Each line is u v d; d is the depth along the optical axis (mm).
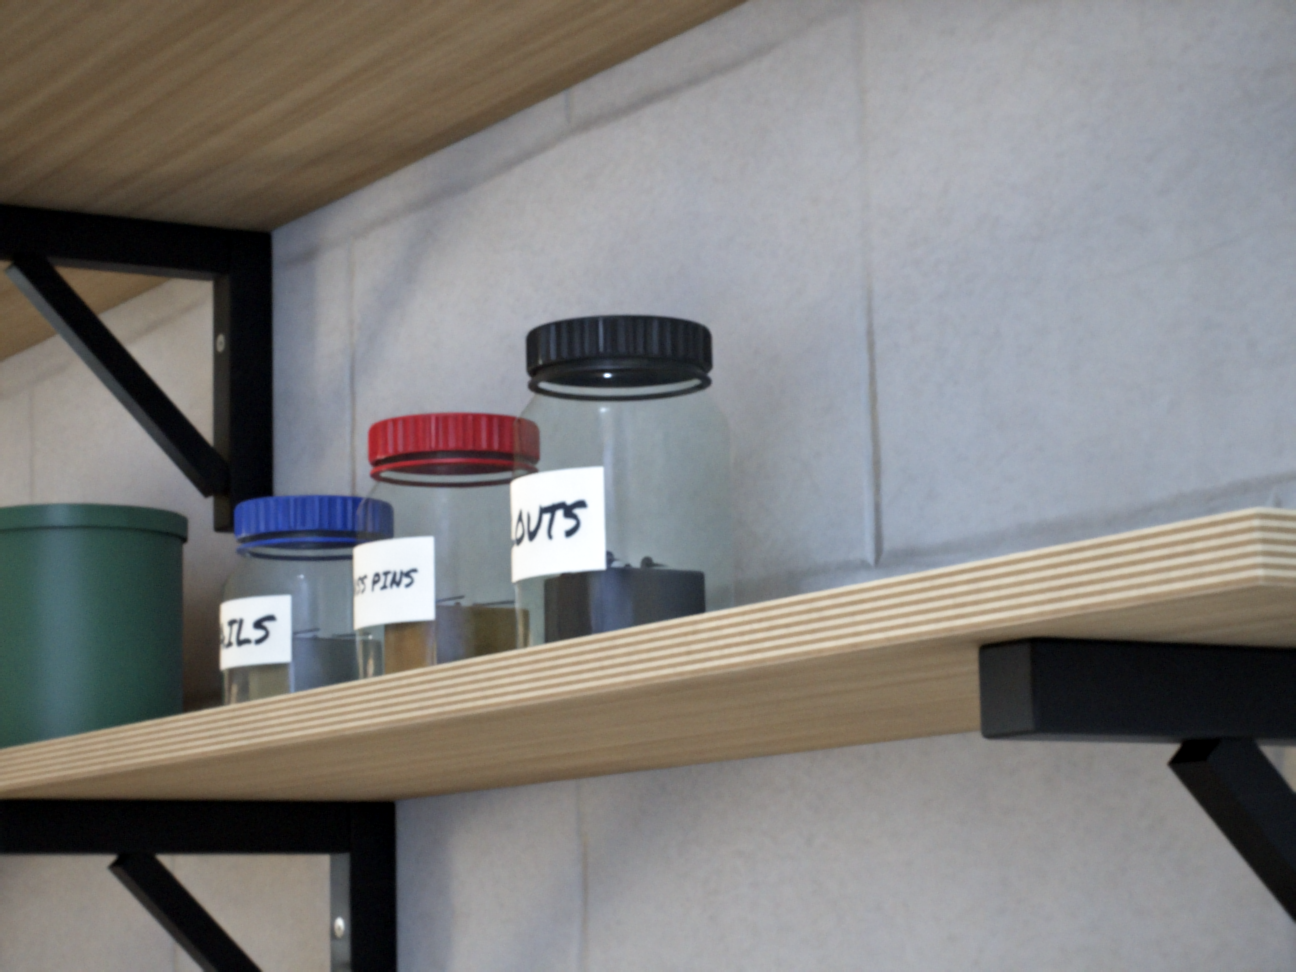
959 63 1204
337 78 1431
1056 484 1140
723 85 1345
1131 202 1113
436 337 1555
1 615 1566
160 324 1852
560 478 1147
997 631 812
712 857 1318
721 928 1309
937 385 1204
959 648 854
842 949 1235
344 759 1247
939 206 1209
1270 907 1034
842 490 1253
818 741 1204
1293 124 1046
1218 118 1077
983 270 1184
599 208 1428
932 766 1193
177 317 1831
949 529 1192
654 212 1387
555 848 1428
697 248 1355
